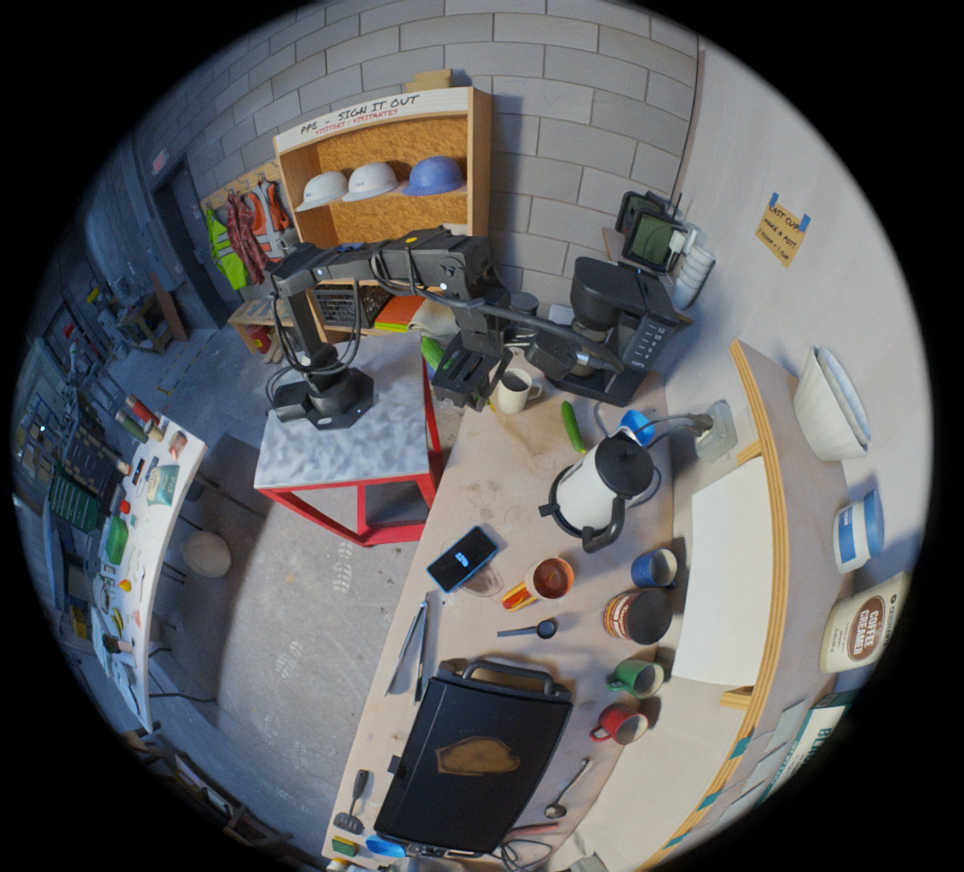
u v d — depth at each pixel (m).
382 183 0.867
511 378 0.741
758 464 0.224
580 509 0.529
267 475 0.621
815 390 0.135
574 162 0.773
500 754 0.313
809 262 0.167
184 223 1.296
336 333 1.726
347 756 0.791
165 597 1.067
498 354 0.297
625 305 0.505
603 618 0.495
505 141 0.767
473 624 0.512
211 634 1.038
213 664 0.927
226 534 1.398
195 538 1.108
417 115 0.551
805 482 0.139
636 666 0.390
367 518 1.267
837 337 0.145
